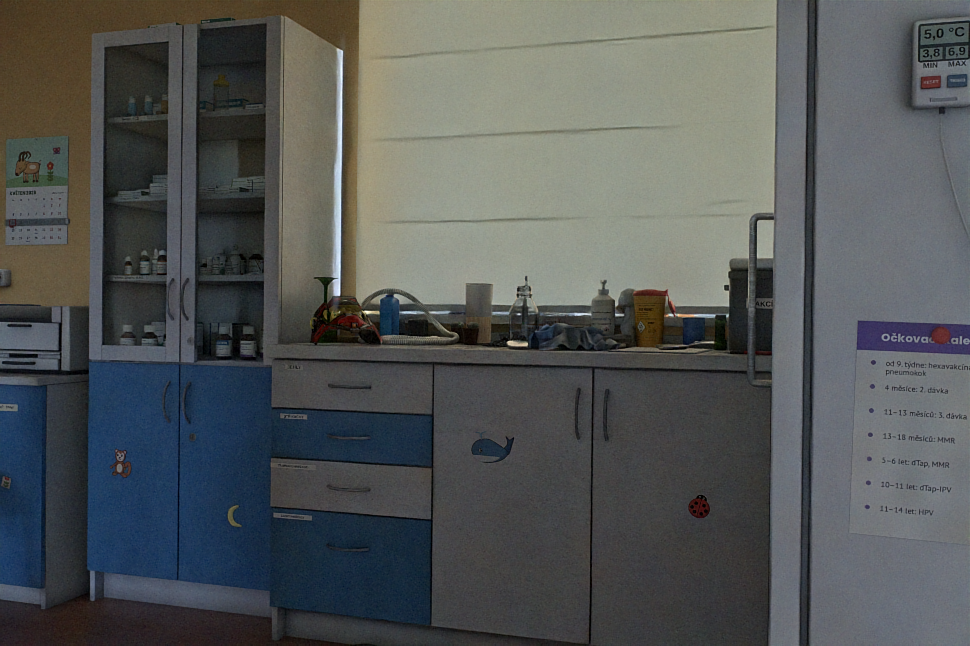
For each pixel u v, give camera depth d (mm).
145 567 2956
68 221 3575
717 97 2837
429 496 2524
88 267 3563
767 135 2792
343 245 3236
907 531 1272
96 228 3010
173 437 2923
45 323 3069
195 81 2896
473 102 3075
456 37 3094
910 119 1270
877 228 1283
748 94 2810
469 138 3078
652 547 2342
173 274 2922
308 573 2635
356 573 2590
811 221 1321
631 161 2916
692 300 2859
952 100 1233
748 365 1881
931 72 1241
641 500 2350
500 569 2463
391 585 2558
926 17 1264
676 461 2323
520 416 2446
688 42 2863
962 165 1251
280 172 2813
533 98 3013
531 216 3014
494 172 3052
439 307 3101
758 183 2800
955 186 1254
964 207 1251
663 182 2886
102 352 3004
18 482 2950
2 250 3688
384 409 2563
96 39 3008
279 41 2806
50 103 3615
